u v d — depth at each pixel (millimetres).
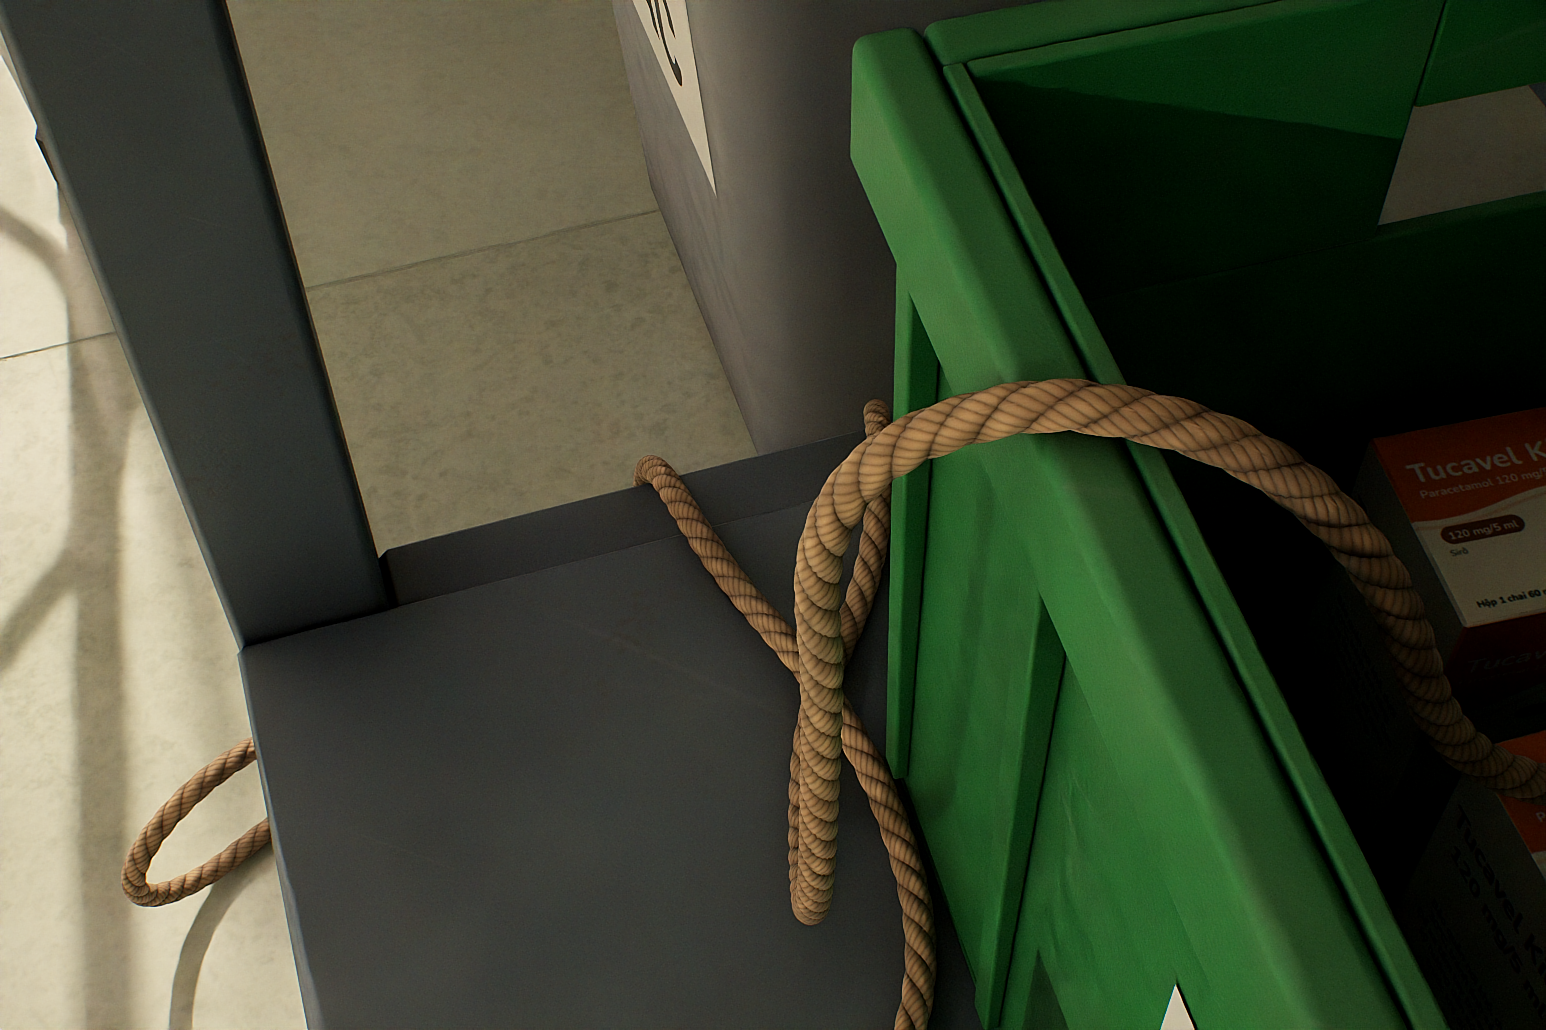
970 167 317
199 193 417
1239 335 402
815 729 354
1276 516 456
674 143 736
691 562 544
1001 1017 448
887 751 490
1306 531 464
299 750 511
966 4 566
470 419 798
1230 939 250
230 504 491
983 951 430
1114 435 279
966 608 397
